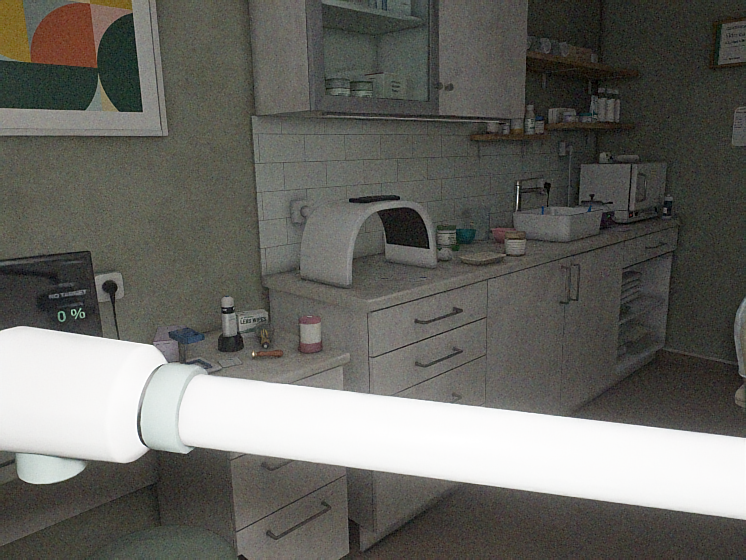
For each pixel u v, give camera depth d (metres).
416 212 2.081
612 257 2.892
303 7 1.743
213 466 1.587
